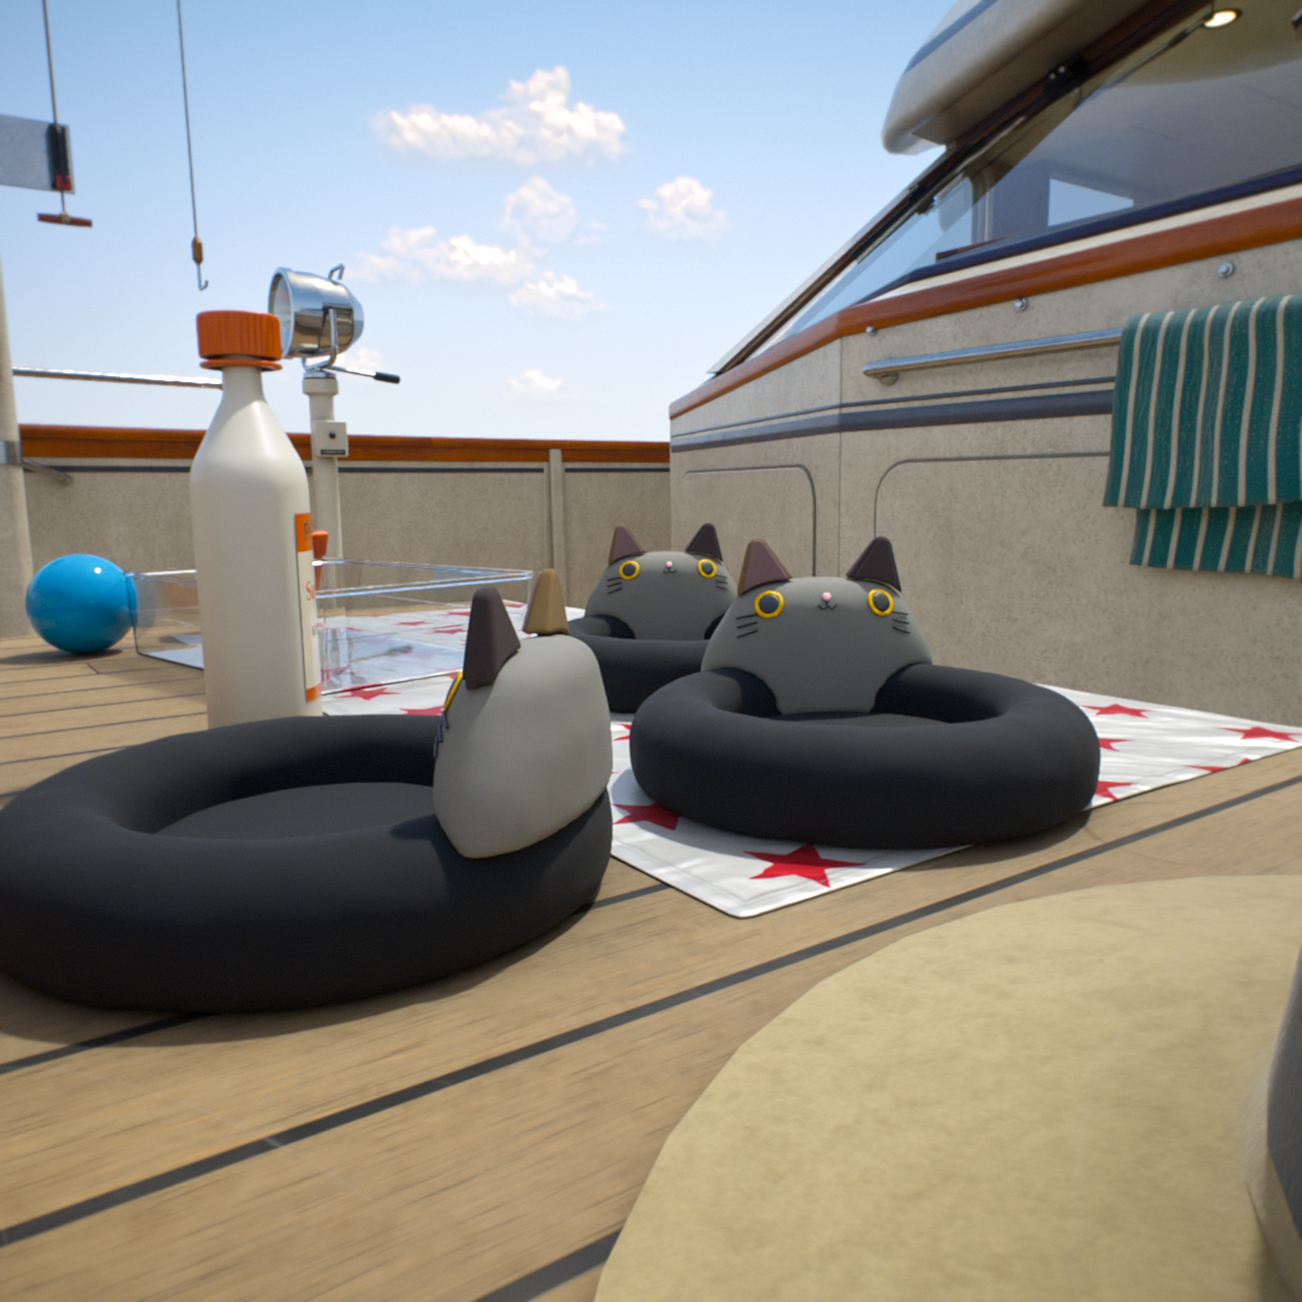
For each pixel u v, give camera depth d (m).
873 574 0.414
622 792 0.360
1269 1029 0.166
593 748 0.258
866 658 0.408
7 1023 0.210
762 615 0.406
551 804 0.236
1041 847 0.303
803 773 0.296
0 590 2.452
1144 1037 0.171
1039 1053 0.171
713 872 0.285
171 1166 0.165
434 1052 0.197
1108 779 0.368
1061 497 1.613
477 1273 0.141
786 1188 0.146
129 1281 0.141
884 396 1.887
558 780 0.239
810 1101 0.167
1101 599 1.576
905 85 3.397
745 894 0.269
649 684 0.472
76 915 0.208
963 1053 0.175
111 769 0.281
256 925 0.206
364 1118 0.177
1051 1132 0.148
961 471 1.760
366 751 0.328
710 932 0.248
